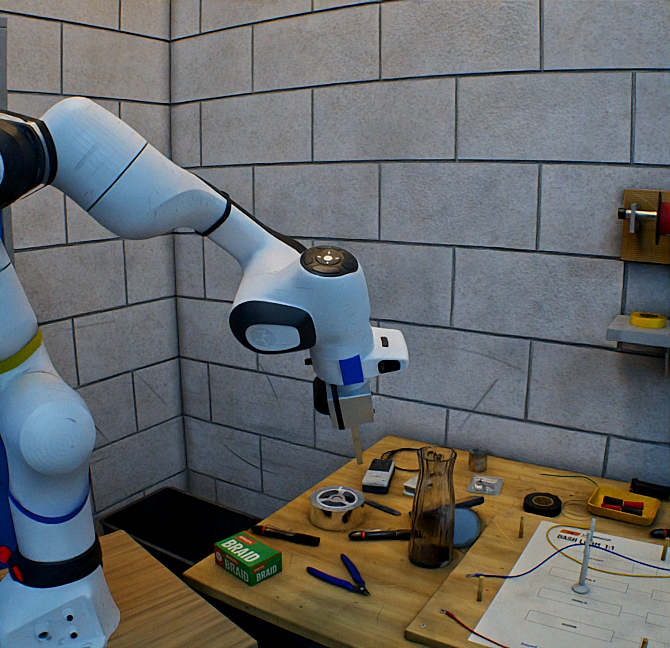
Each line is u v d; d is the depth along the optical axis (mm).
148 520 1913
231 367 1957
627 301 1313
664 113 1194
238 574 1038
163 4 1793
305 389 1816
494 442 1541
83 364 1740
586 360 1385
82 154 658
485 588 979
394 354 858
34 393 712
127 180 681
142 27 1742
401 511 1276
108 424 1840
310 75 1612
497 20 1334
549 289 1400
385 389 1677
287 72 1646
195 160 1872
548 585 977
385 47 1488
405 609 959
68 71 1559
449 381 1575
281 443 1903
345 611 956
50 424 686
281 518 1248
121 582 973
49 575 778
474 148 1427
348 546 1146
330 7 1541
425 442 1644
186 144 1879
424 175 1505
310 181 1675
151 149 711
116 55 1683
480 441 1561
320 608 964
